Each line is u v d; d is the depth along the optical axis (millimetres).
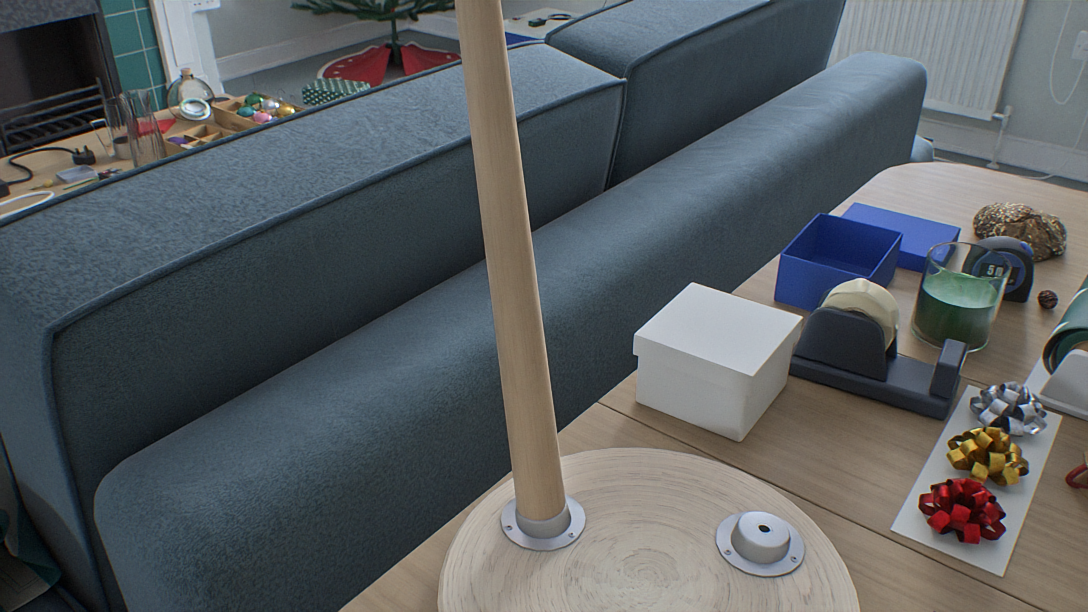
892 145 1575
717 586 639
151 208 754
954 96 3211
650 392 844
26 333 659
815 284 978
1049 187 1280
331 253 823
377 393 779
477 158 552
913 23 3194
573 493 721
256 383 833
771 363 800
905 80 1550
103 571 814
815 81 1503
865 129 1433
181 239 728
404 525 806
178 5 3526
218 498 671
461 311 889
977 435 769
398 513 793
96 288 673
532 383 619
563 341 918
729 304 862
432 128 930
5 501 848
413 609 655
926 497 722
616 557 664
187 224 744
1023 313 991
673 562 659
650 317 1053
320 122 905
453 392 810
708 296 875
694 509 705
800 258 1058
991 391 820
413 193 878
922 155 1793
